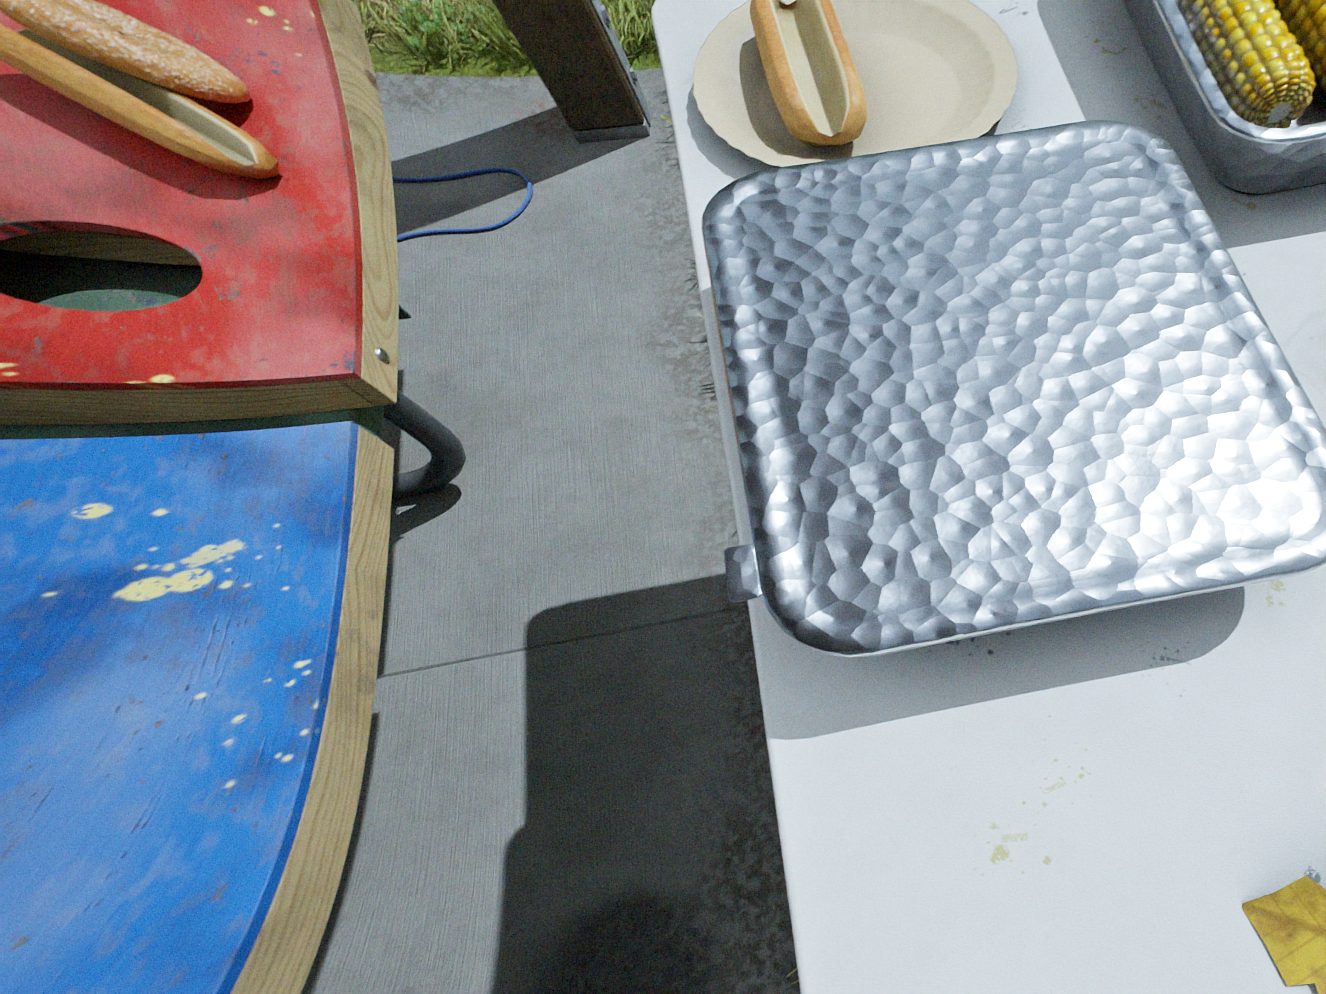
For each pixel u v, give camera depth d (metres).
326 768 0.617
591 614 1.179
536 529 1.243
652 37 1.768
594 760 1.085
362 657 0.672
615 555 1.221
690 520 1.247
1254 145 0.486
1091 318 0.408
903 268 0.425
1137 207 0.442
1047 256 0.427
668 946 0.985
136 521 0.691
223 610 0.656
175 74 0.846
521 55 1.714
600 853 1.033
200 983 0.551
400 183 1.574
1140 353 0.397
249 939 0.561
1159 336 0.402
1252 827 0.359
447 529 1.245
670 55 0.605
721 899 1.007
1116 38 0.607
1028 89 0.585
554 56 1.484
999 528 0.355
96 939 0.566
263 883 0.570
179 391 0.761
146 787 0.601
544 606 1.186
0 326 0.768
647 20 1.736
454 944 0.995
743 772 1.074
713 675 1.135
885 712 0.383
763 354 0.400
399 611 1.186
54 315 0.776
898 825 0.361
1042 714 0.382
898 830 0.360
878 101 0.581
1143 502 0.360
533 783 1.073
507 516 1.254
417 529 1.246
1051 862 0.353
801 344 0.403
